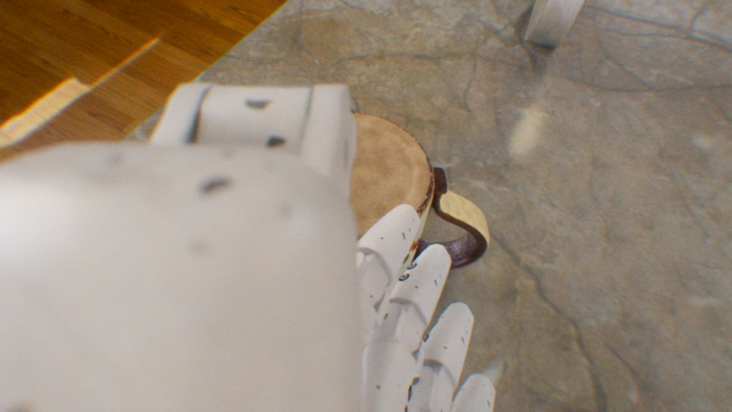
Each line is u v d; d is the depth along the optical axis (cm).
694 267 30.5
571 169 34.3
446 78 38.7
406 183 20.7
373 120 22.4
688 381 26.3
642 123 37.6
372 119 22.4
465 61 40.1
